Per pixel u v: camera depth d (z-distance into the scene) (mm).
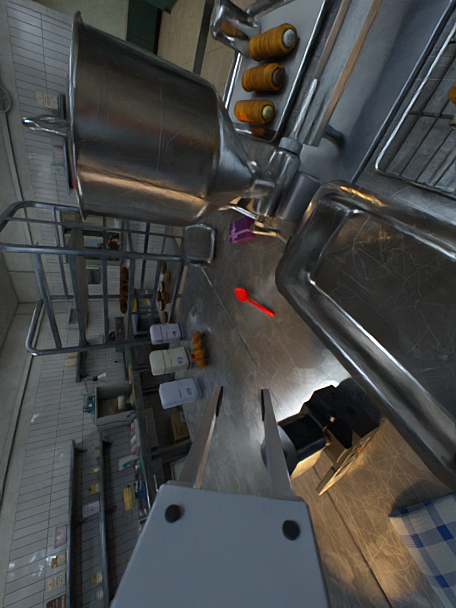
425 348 228
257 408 513
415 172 233
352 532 303
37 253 740
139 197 204
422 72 218
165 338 945
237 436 598
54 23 2086
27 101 2398
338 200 278
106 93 149
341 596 314
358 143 279
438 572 196
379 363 251
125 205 210
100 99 148
